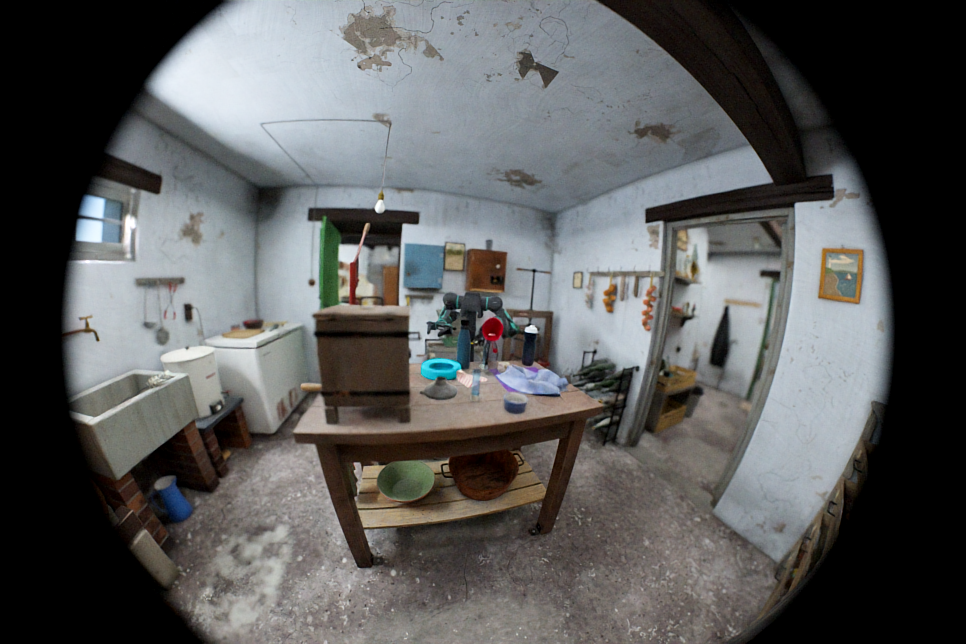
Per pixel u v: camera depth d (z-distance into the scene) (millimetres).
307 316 2256
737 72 283
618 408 1772
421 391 923
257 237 1919
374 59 669
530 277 2899
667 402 2309
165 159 671
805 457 541
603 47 547
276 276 2072
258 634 338
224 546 610
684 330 2230
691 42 273
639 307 1723
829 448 438
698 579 604
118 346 563
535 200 2469
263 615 416
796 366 660
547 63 696
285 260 2071
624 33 456
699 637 353
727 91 365
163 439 584
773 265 2098
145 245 698
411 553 891
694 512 1004
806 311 615
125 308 607
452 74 805
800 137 453
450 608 649
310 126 1069
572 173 1711
